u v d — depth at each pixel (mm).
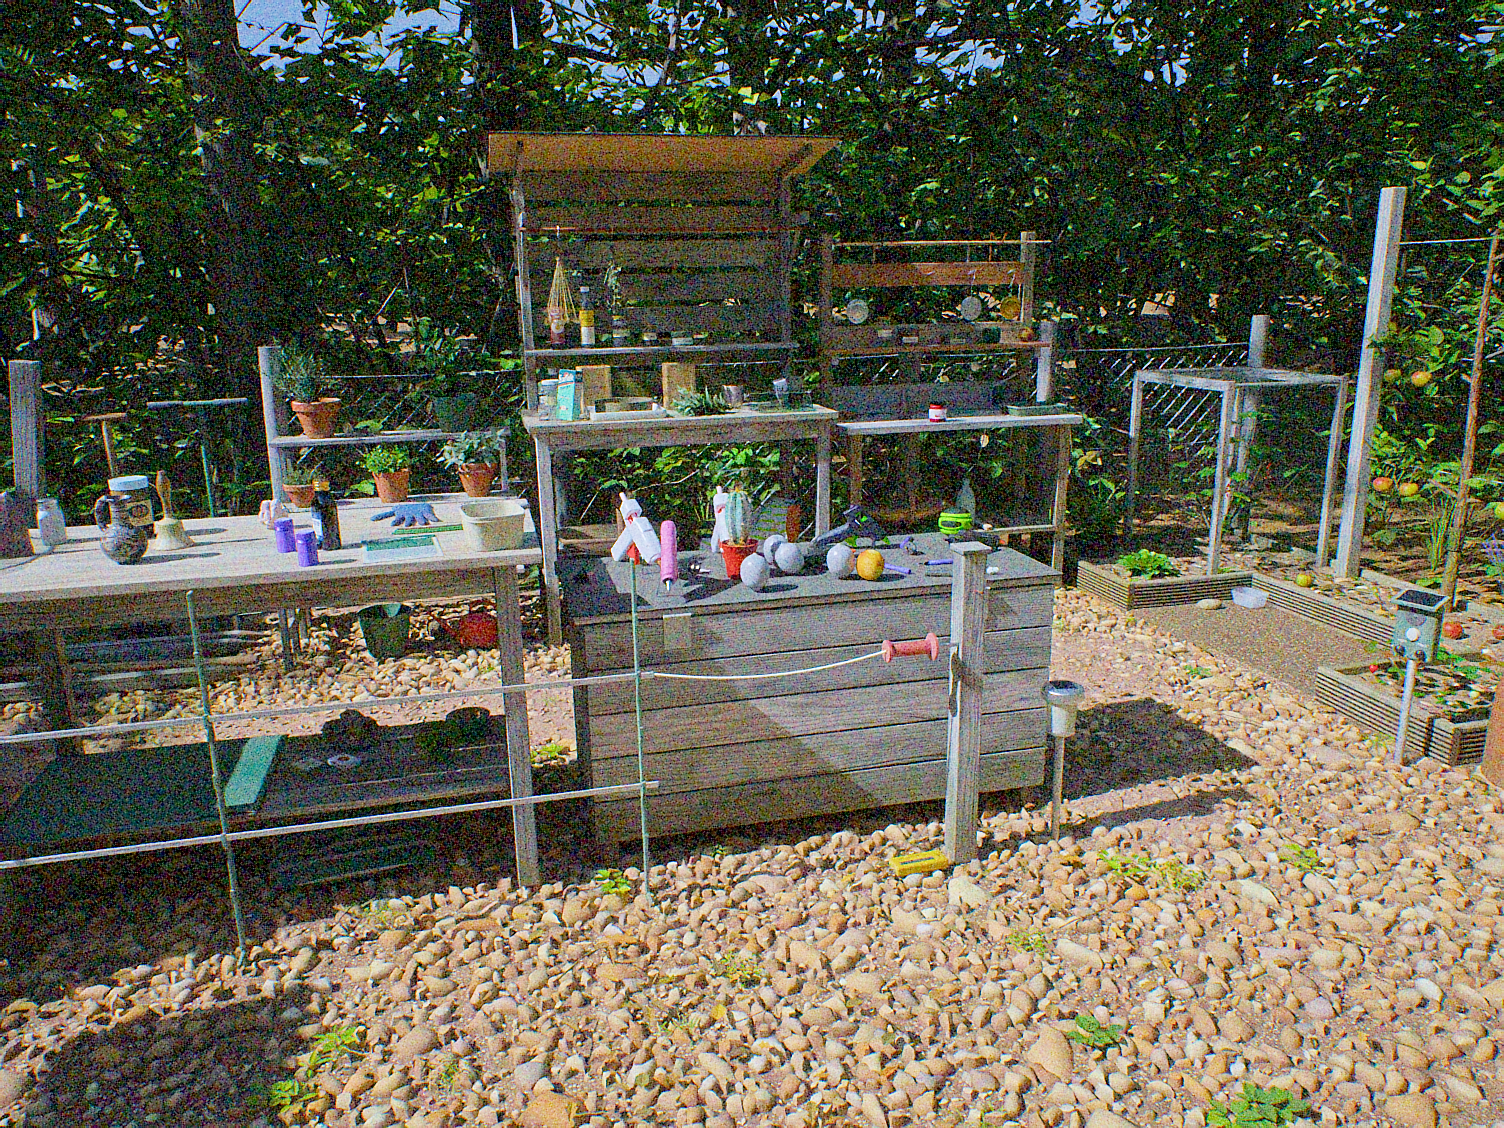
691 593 2447
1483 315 3669
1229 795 2755
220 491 5142
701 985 2062
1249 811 2648
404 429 4663
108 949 2182
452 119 6561
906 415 4395
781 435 4006
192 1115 1737
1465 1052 1846
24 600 1963
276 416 4109
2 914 2123
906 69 8602
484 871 2470
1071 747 3028
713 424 3914
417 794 2324
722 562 2717
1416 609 2795
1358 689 3163
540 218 4133
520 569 3874
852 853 2525
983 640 2348
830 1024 1945
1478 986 2007
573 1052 1888
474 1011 1998
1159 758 2939
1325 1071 1795
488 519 2156
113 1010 2008
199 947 2176
